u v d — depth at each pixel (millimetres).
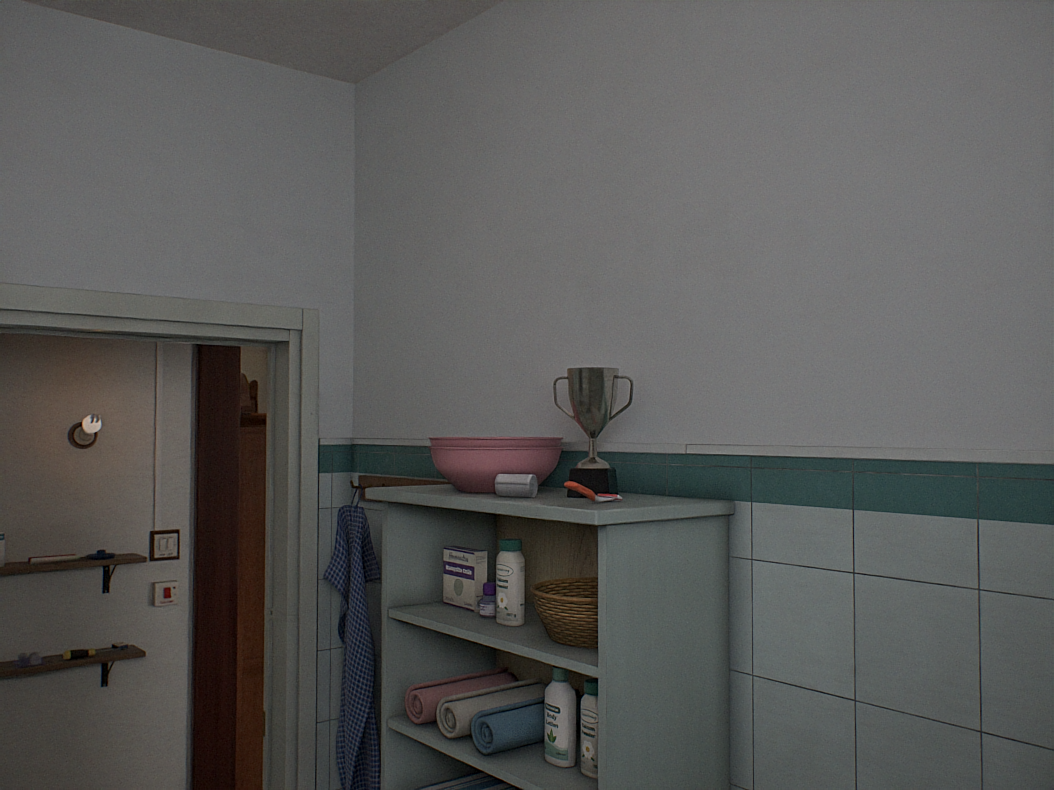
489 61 2362
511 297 2276
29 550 3455
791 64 1676
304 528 2739
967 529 1411
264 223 2701
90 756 3565
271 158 2718
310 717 2738
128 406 3675
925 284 1477
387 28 2485
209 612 3810
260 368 12966
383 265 2737
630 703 1588
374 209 2782
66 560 3426
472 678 2149
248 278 2669
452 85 2485
